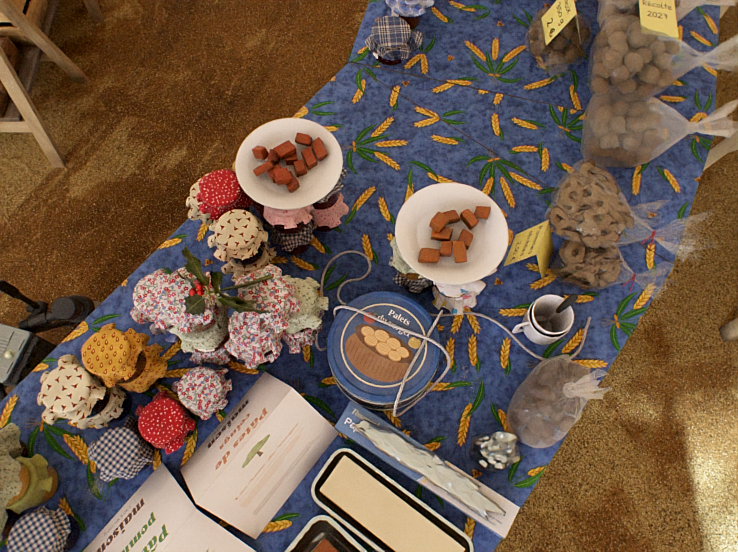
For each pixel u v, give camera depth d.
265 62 2.242
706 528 1.600
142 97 2.176
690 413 1.722
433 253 0.878
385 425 0.919
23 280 1.888
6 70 1.733
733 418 1.716
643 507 1.621
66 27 2.311
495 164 1.167
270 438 0.866
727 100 2.171
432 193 0.929
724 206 1.995
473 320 1.039
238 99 2.173
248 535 0.902
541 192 1.141
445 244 0.885
